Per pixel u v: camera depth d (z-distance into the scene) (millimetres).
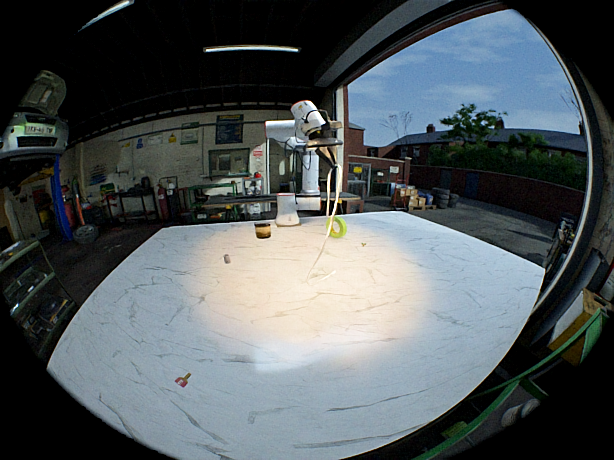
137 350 168
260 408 123
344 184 3292
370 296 462
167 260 598
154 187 3069
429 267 591
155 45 818
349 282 538
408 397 127
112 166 2463
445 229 1026
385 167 6857
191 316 338
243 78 2374
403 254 715
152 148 2751
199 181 3384
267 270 604
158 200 3195
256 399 143
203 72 1938
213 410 94
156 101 2154
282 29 1357
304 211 4067
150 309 316
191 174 3275
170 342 233
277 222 1098
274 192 7082
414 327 318
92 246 1552
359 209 3216
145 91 1760
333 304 435
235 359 236
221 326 326
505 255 579
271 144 6945
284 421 98
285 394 163
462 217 3710
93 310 203
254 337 308
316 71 2279
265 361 243
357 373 212
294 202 1050
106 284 339
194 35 969
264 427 78
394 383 171
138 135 2460
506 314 247
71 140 1466
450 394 98
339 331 336
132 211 2818
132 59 804
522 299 268
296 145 937
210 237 879
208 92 2481
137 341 193
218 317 355
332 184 3281
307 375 213
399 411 98
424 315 352
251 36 1406
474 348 192
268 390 169
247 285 508
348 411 120
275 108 3195
